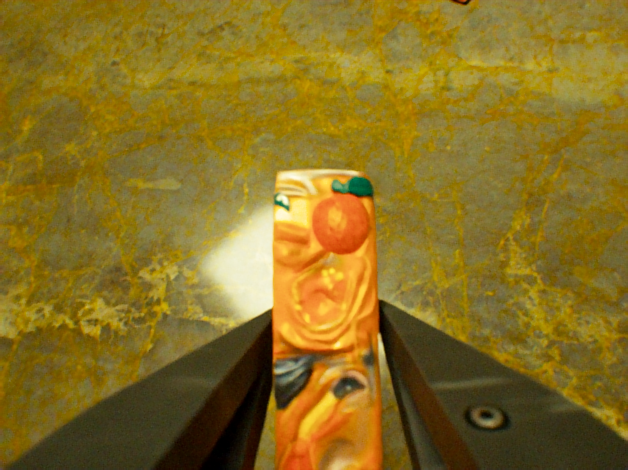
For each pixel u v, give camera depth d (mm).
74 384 317
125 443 52
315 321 90
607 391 283
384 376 300
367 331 92
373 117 385
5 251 367
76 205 378
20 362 327
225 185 372
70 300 344
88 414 59
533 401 54
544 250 324
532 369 293
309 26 435
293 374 90
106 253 357
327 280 91
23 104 432
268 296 330
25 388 319
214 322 326
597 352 293
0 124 424
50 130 414
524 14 417
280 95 404
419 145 369
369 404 90
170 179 379
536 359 295
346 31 428
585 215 332
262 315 102
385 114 385
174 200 371
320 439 89
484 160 358
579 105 371
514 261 323
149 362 319
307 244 94
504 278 319
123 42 452
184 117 405
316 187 99
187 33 448
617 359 290
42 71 447
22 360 328
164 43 445
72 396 314
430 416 63
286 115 394
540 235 329
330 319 90
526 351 298
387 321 95
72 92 431
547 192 342
